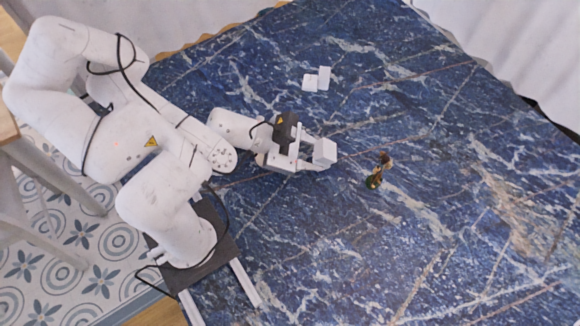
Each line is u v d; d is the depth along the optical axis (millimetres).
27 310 1652
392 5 1331
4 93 629
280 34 1269
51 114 599
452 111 1106
